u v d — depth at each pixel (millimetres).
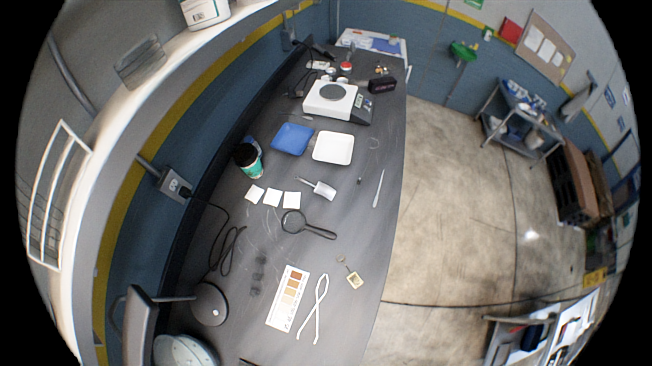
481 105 1911
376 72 1006
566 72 730
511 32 928
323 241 573
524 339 557
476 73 1597
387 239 572
